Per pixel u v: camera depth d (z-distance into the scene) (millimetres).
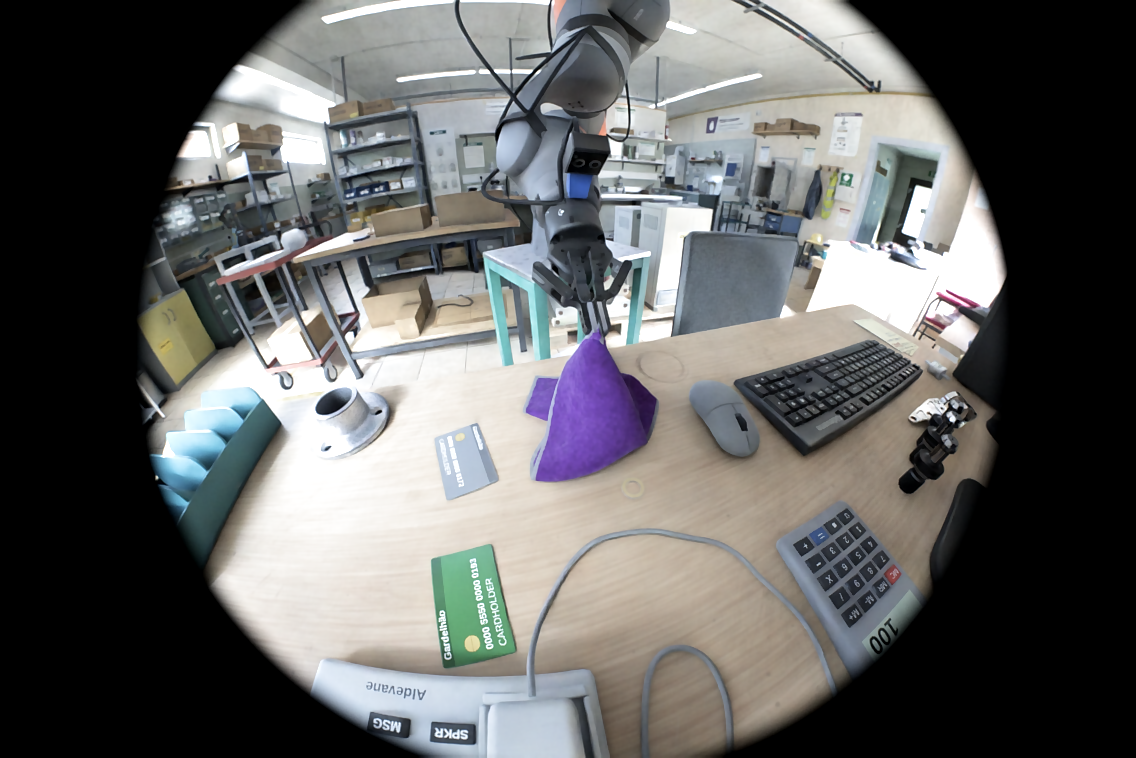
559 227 303
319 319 1453
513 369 399
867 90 1798
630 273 2147
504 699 90
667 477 250
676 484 243
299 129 3167
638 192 3526
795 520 196
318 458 249
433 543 193
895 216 3792
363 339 1526
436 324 1640
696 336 474
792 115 3154
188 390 1250
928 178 2868
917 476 173
